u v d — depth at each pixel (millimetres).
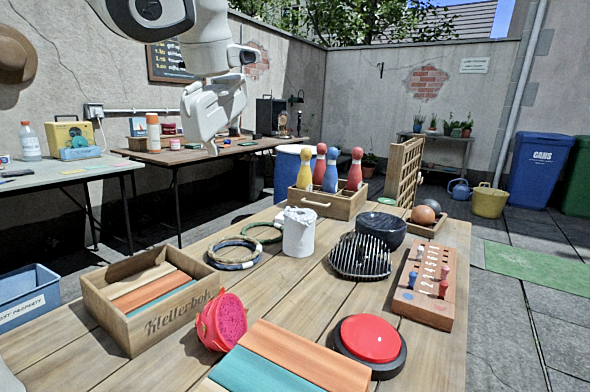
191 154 2154
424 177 4631
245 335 355
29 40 1774
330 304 619
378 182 4506
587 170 3203
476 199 3255
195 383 441
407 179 1692
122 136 2346
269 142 2917
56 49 1890
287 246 802
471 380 1290
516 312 1735
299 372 309
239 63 499
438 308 567
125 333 458
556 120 3658
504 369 1354
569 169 3426
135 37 401
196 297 553
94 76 2098
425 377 460
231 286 667
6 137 1767
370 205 1234
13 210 1857
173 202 2892
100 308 511
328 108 5233
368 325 486
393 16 7812
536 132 3508
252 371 308
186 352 487
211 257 739
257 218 1051
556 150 3293
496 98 3923
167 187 2800
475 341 1506
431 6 6315
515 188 3584
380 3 6209
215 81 556
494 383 1281
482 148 4132
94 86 2110
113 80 2211
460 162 4317
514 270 2179
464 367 481
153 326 488
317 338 529
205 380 296
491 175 4147
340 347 480
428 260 744
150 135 2080
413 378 458
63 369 450
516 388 1263
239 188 3361
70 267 1993
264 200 3486
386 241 817
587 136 3234
